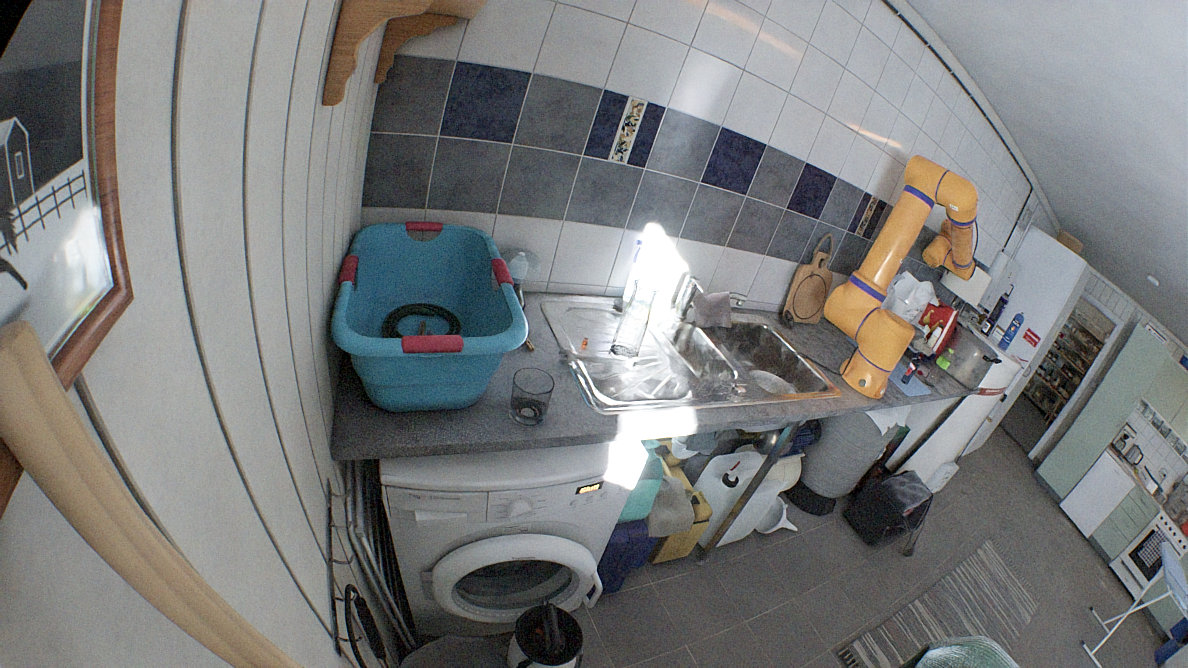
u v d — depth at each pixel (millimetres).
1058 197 2223
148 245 104
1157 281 1835
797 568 1995
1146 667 1732
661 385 1168
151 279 111
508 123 986
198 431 168
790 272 1794
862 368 1534
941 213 2016
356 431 705
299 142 327
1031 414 5844
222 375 209
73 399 60
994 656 693
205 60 106
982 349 2025
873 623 1815
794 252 1731
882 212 1808
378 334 929
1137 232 1506
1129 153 920
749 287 1746
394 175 925
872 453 2079
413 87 808
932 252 1765
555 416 939
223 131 155
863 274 1518
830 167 1524
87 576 51
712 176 1355
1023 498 3365
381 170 899
